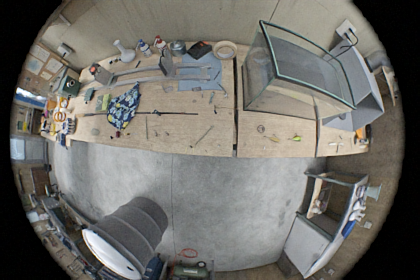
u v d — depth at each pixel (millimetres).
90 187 1221
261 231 1160
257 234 1157
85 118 493
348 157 789
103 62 529
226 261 1109
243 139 474
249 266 1079
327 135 471
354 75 189
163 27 406
